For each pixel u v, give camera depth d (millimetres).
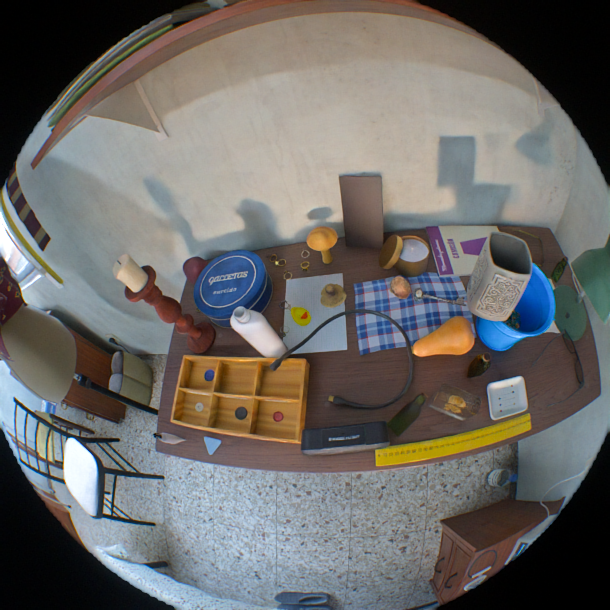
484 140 397
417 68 296
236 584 764
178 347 614
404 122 407
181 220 632
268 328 449
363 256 623
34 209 472
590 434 300
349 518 920
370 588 667
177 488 1116
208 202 589
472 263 540
